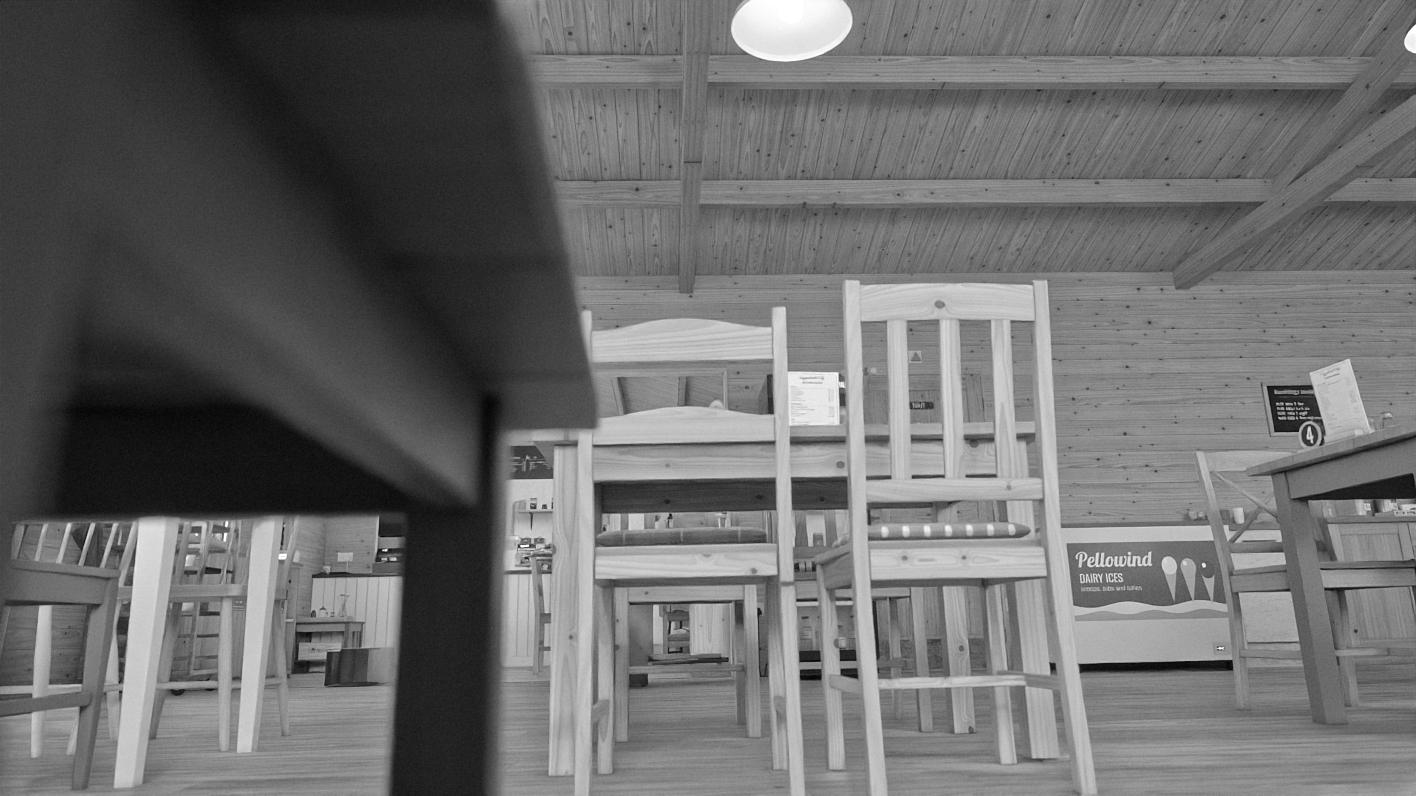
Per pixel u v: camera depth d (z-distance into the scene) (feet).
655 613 36.824
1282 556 19.550
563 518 7.063
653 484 9.231
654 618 36.776
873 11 15.662
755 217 20.305
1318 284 22.634
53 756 8.471
